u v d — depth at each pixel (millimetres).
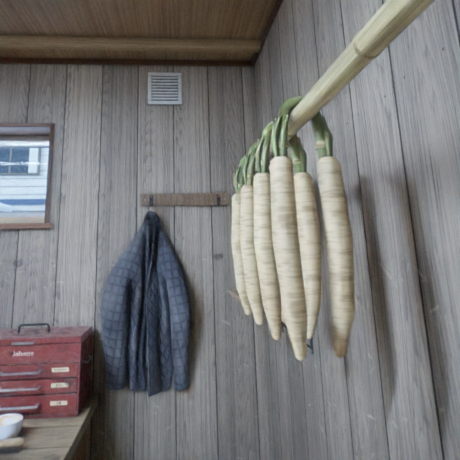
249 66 2152
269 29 1793
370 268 899
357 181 960
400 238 780
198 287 1891
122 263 1821
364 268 928
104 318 1767
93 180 1962
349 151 1002
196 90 2103
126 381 1782
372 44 428
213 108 2088
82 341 1587
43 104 2026
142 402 1769
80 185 1953
